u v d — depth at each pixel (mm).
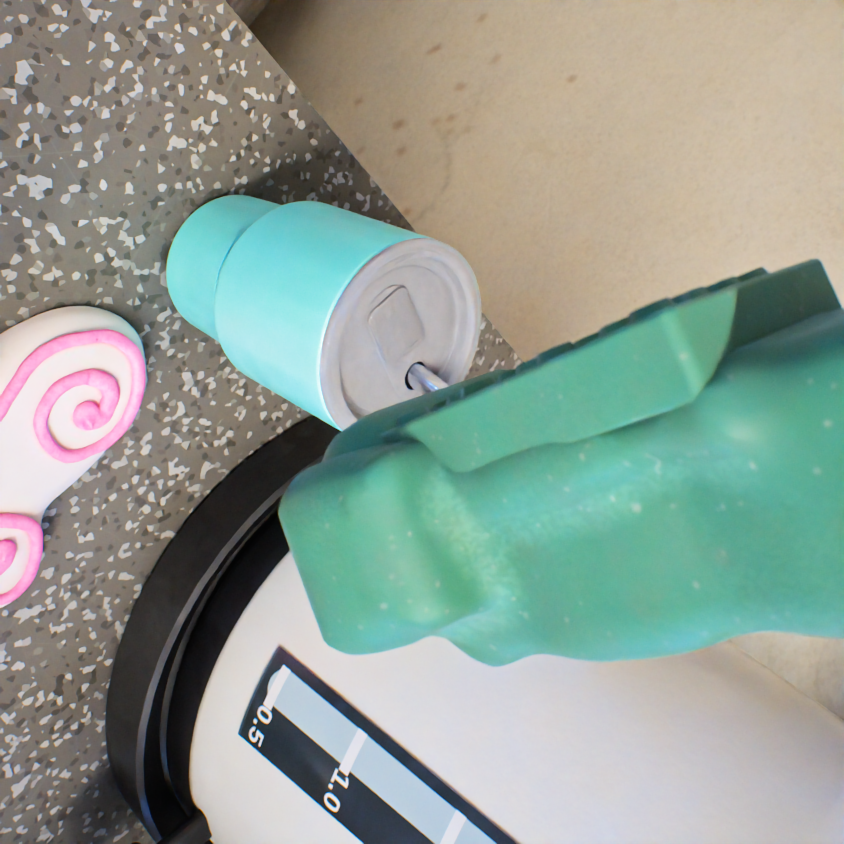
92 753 285
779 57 678
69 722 275
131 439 262
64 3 214
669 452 54
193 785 273
